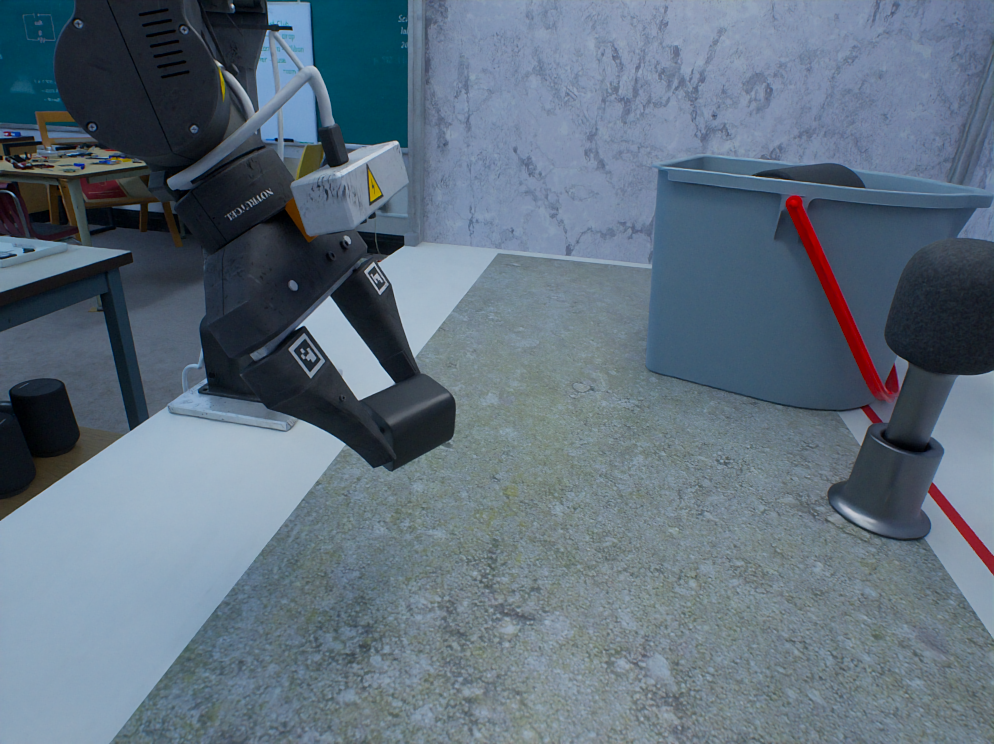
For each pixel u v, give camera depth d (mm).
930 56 1098
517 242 1399
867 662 392
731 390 756
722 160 916
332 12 4002
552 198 1343
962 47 1082
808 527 519
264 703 345
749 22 1136
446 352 831
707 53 1171
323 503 517
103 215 5019
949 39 1081
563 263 1313
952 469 621
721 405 726
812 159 1207
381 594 427
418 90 1280
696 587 448
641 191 1299
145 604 409
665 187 707
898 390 741
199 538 472
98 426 2159
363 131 4278
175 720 333
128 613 401
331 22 4029
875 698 367
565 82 1243
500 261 1300
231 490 530
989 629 424
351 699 351
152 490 523
